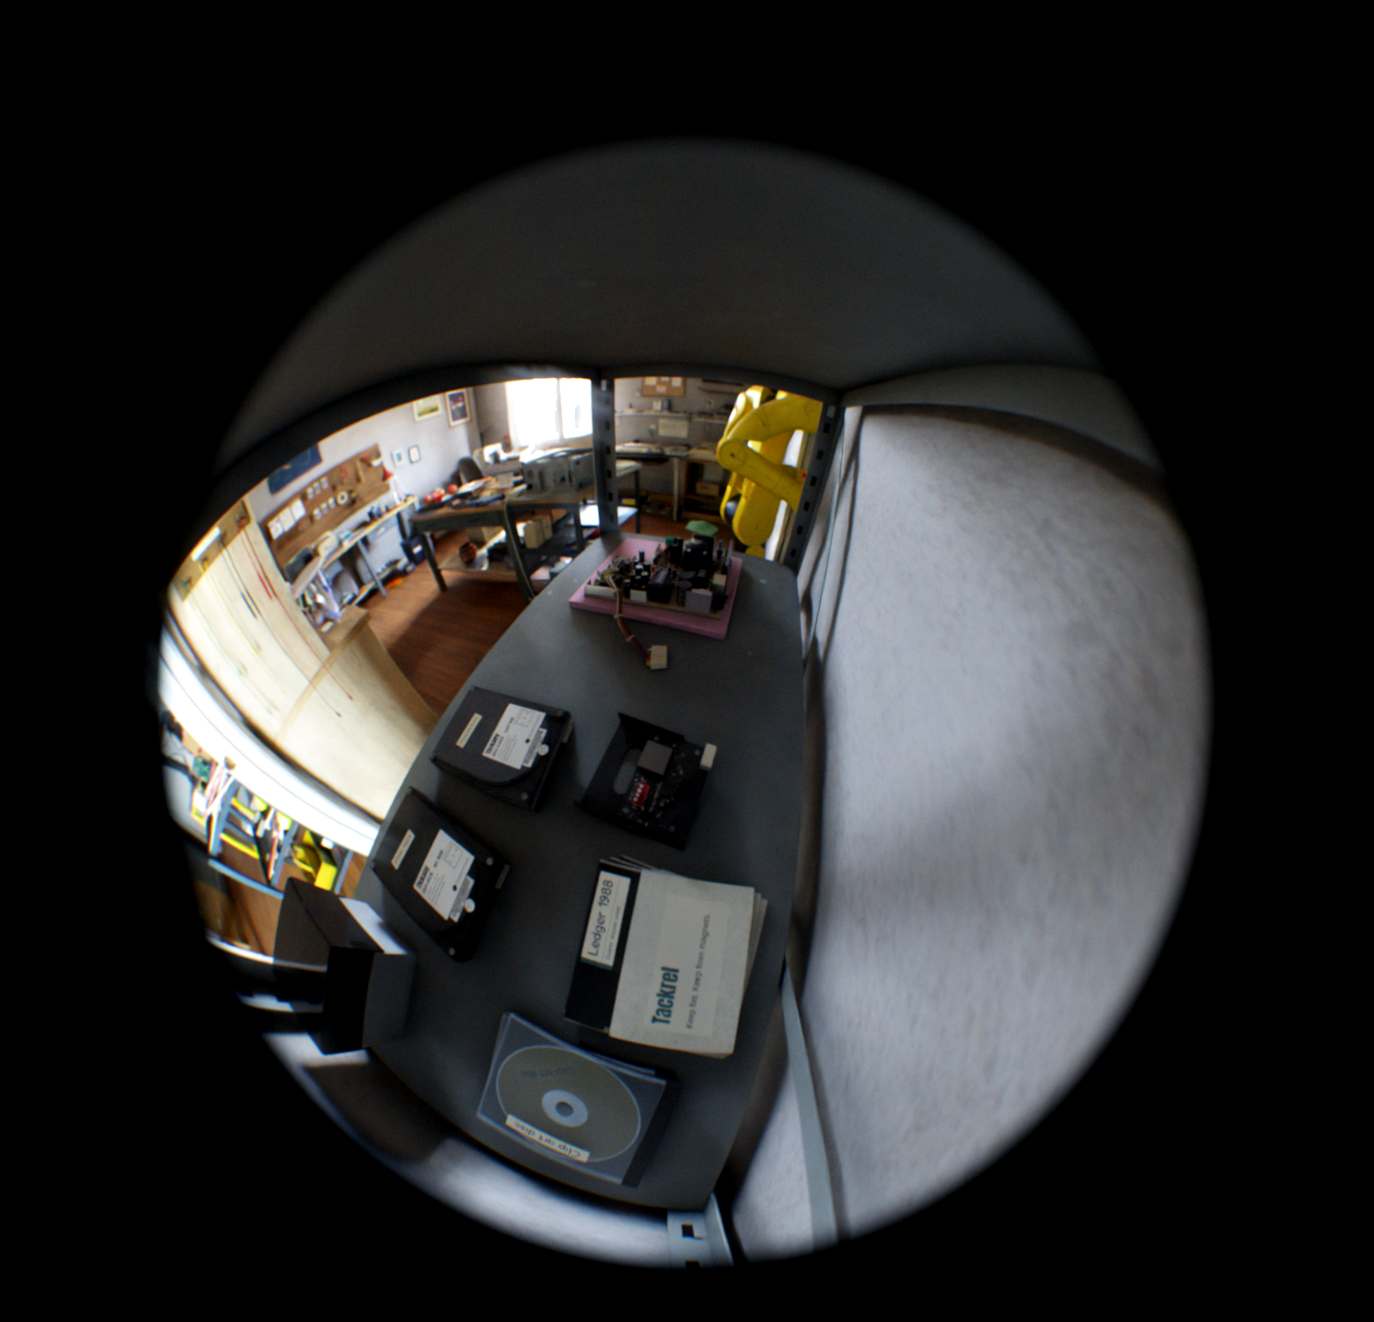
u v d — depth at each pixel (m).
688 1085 0.111
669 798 0.254
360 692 0.708
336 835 0.514
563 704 0.313
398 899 0.141
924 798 0.133
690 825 0.234
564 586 0.453
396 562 2.206
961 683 0.120
